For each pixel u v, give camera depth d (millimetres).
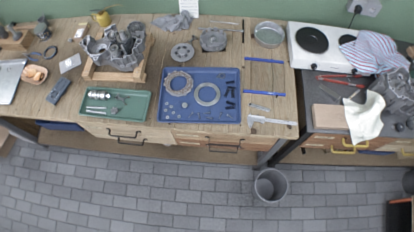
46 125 1739
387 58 1170
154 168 1891
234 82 1134
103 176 1869
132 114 1082
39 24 1239
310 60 1102
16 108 1119
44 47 1272
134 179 1859
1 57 1269
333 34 1161
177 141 1310
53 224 1710
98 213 1754
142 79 1135
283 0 1160
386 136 1015
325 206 1739
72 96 1133
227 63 1179
